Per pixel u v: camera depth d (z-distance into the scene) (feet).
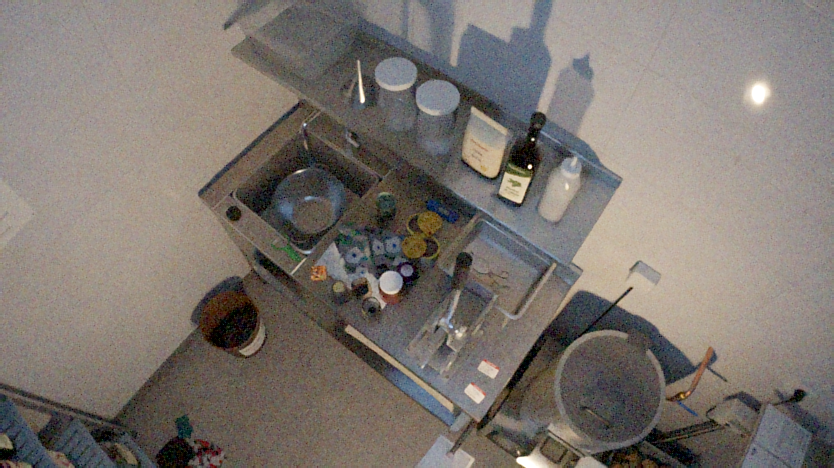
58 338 5.236
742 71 2.622
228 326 8.196
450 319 4.325
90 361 5.979
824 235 2.925
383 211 5.827
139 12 3.984
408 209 6.068
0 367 4.567
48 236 4.429
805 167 2.720
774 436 4.177
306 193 6.943
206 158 5.959
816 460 4.030
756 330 4.104
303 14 5.076
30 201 4.029
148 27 4.169
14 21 3.018
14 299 4.371
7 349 4.559
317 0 4.892
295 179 6.767
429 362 4.810
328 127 6.641
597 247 4.932
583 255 5.195
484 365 5.193
